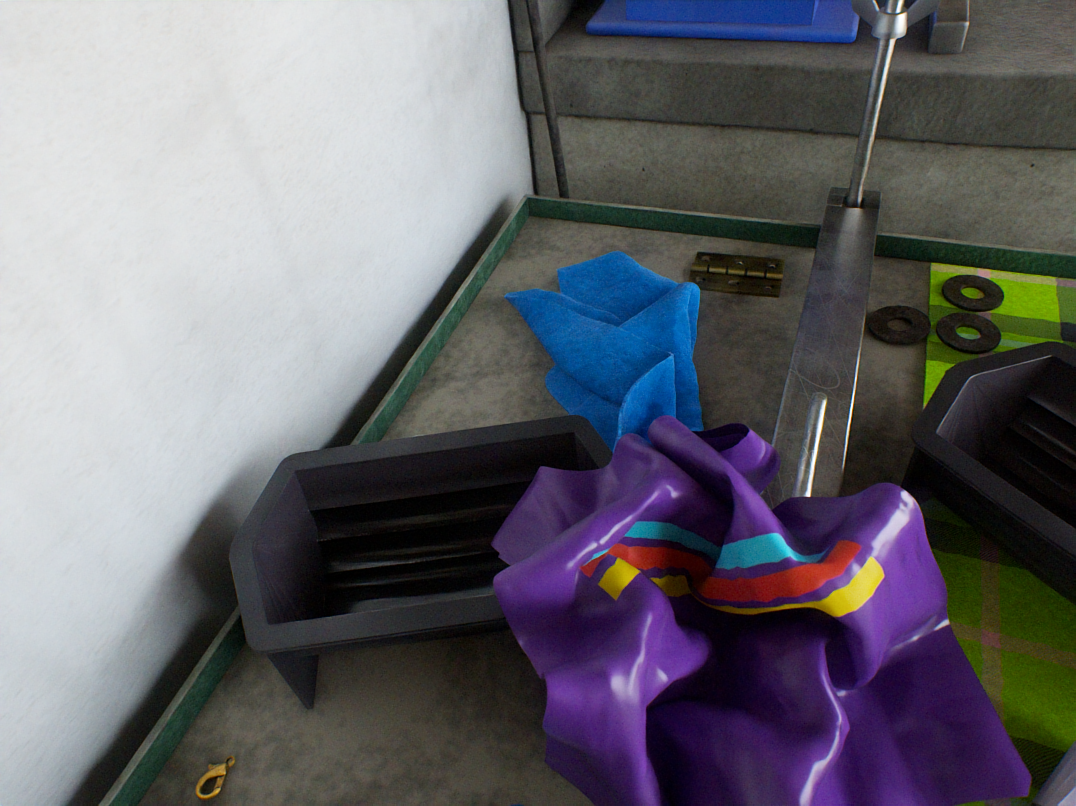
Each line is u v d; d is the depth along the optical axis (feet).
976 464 1.320
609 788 1.101
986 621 1.395
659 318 1.927
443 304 2.291
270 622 1.285
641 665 1.047
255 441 1.609
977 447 1.589
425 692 1.429
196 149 1.320
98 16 1.109
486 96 2.304
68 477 1.203
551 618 1.191
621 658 1.048
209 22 1.293
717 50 2.259
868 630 1.108
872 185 2.325
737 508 1.153
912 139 2.162
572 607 1.192
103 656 1.334
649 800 1.083
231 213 1.425
